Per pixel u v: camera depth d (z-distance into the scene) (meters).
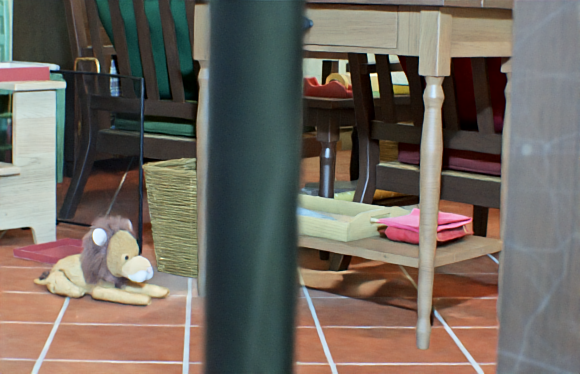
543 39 0.472
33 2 5.371
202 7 3.092
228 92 0.219
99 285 3.135
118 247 3.087
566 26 0.465
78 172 4.321
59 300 3.105
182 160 3.586
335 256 3.572
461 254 2.841
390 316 3.043
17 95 3.705
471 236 3.036
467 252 2.860
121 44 4.139
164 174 3.377
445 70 2.669
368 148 3.582
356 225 2.947
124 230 3.156
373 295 3.265
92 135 4.339
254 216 0.221
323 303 3.162
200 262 3.184
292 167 0.223
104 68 4.224
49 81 3.811
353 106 3.657
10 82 3.729
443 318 3.033
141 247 3.715
